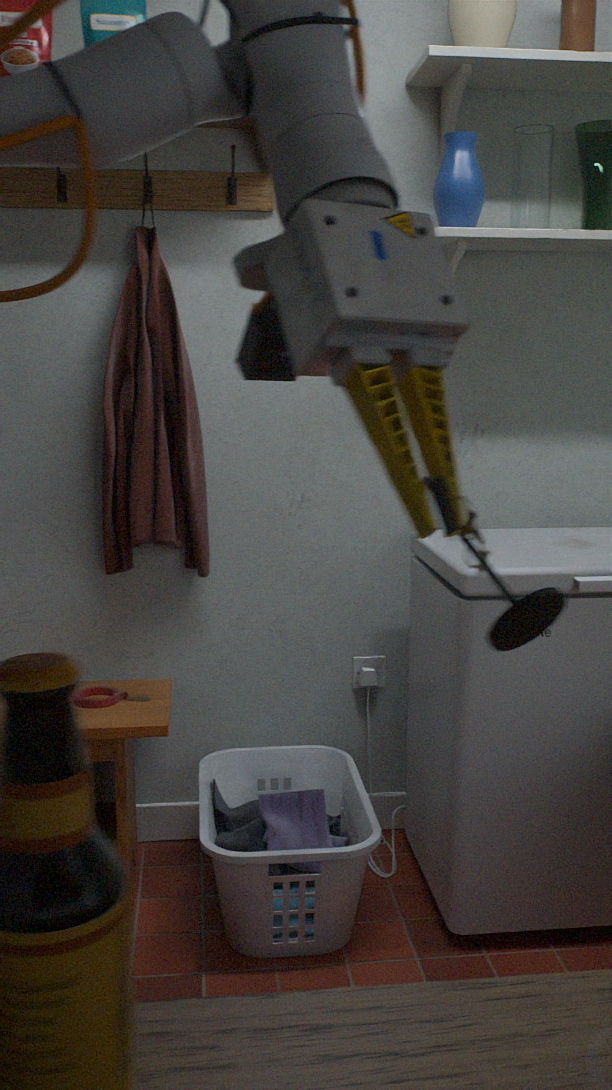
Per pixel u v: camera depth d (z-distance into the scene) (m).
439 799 2.187
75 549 2.468
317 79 0.596
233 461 2.472
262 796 2.316
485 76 2.273
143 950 2.126
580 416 2.549
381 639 2.599
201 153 2.333
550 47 2.376
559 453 2.561
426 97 2.366
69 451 2.423
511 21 2.193
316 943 2.097
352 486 2.516
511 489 2.564
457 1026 0.512
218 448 2.462
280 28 0.605
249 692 2.585
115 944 0.373
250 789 2.545
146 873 2.450
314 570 2.545
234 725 2.597
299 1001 0.532
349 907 2.098
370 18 2.320
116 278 2.362
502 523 2.578
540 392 2.526
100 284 2.361
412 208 2.409
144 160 2.235
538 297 2.482
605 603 2.009
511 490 2.564
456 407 2.509
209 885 2.394
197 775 2.610
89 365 2.392
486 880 2.093
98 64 0.594
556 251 2.461
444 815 2.145
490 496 2.561
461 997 0.536
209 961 2.087
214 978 2.029
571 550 2.170
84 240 0.595
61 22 2.249
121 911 0.375
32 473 2.423
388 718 2.641
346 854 2.013
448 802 2.108
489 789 2.055
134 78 0.598
